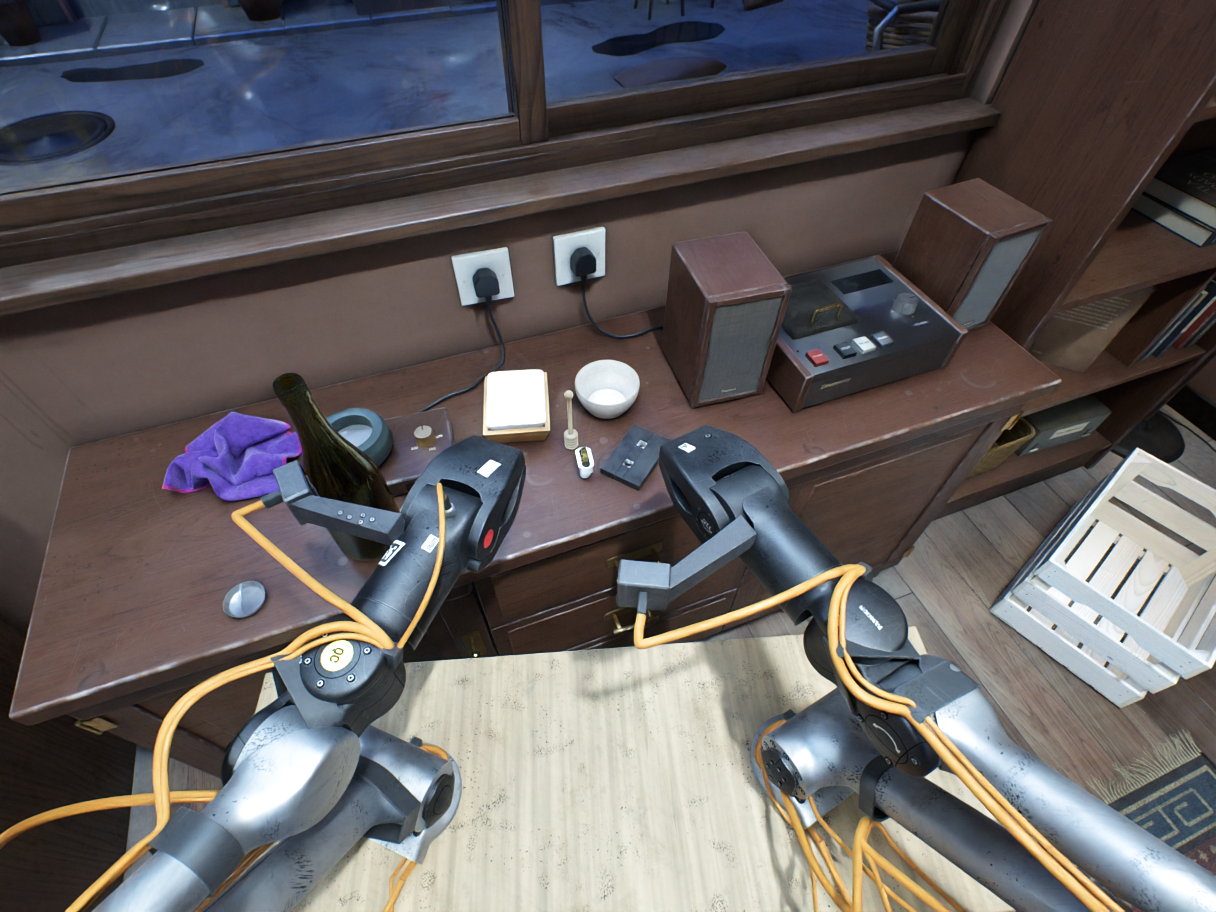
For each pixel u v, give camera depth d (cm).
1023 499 177.0
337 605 47.1
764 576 52.5
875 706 41.9
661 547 95.2
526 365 101.4
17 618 113.3
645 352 103.5
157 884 33.5
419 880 63.2
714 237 88.7
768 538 52.3
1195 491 148.3
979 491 164.2
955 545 167.3
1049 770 38.2
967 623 153.1
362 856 64.5
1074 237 97.5
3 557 101.8
